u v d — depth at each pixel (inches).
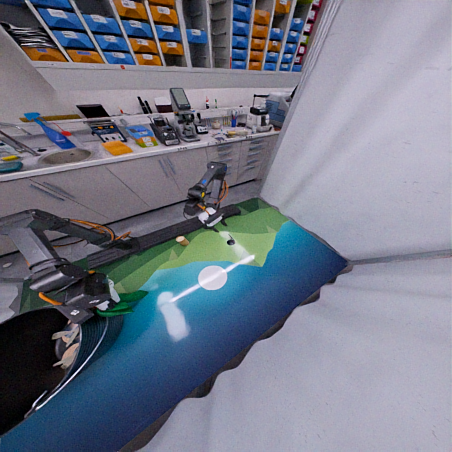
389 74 12.95
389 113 13.82
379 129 15.05
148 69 34.32
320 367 12.41
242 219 36.13
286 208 35.07
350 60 13.93
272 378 13.19
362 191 19.97
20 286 45.93
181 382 17.43
